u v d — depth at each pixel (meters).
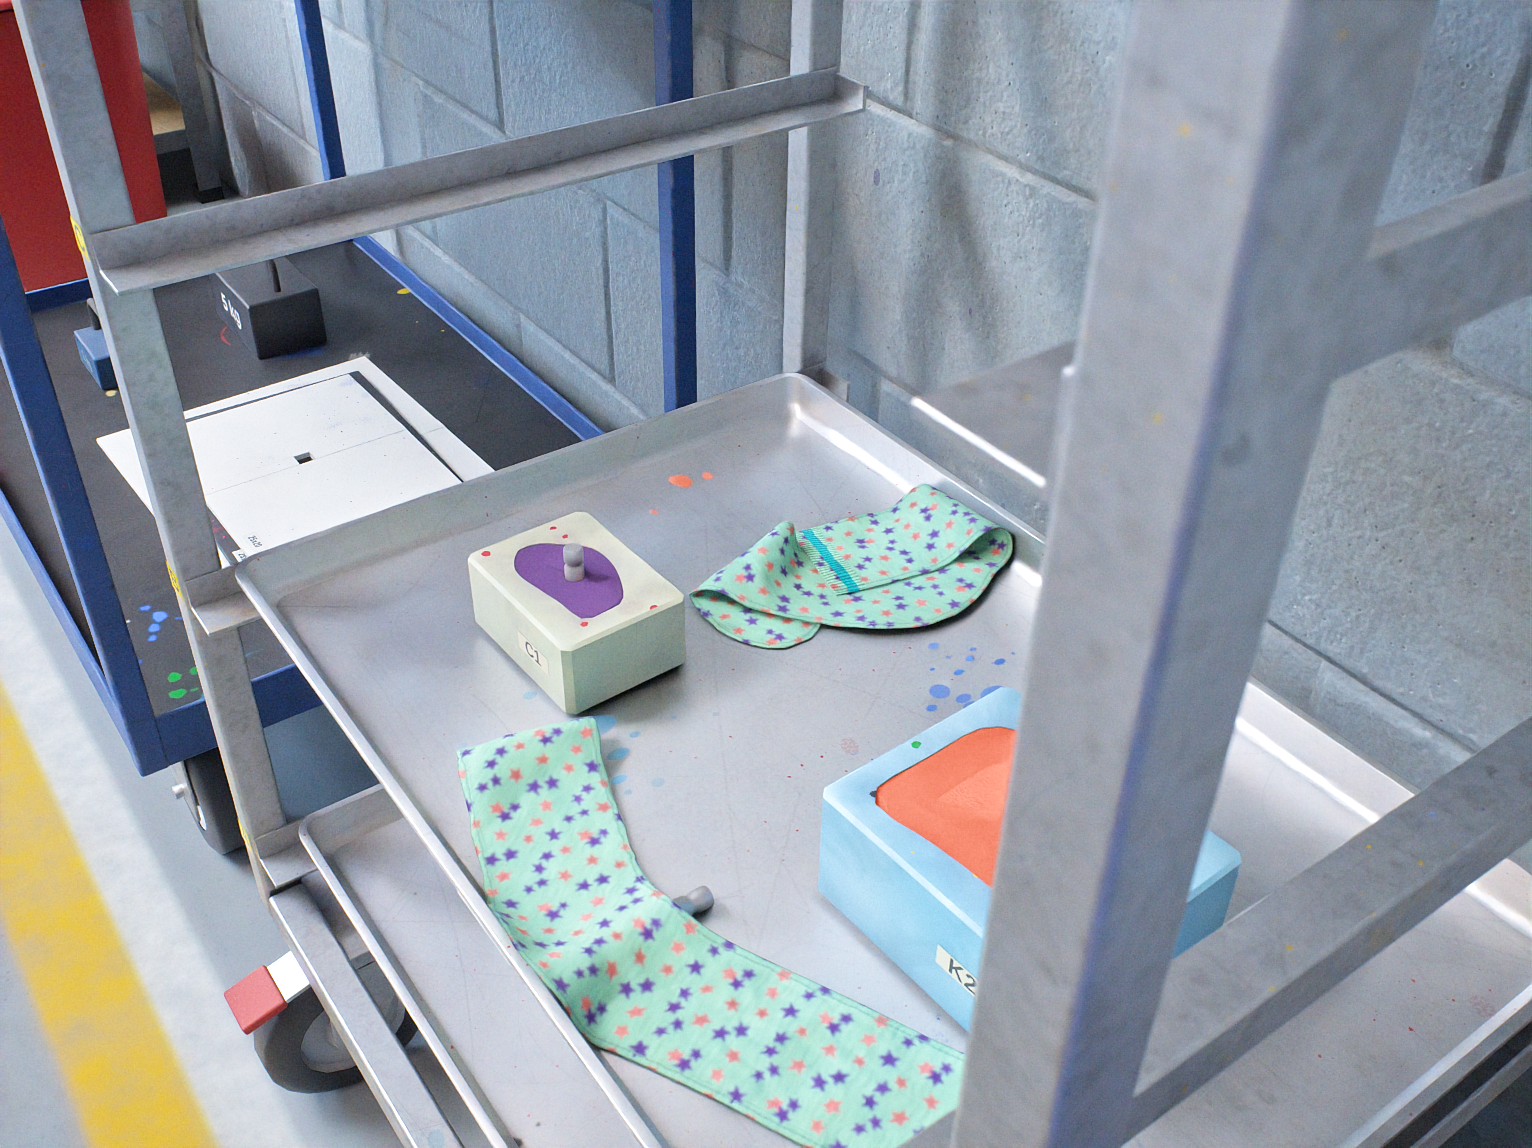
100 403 1.496
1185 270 0.166
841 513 0.927
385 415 1.453
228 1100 1.068
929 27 0.942
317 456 1.392
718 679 0.799
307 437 1.418
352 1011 0.916
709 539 0.903
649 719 0.773
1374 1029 0.625
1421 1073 0.608
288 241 0.750
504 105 1.476
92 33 1.815
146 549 1.298
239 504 1.326
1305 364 0.177
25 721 1.383
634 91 1.263
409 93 1.661
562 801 0.715
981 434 0.212
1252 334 0.167
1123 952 0.234
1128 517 0.187
